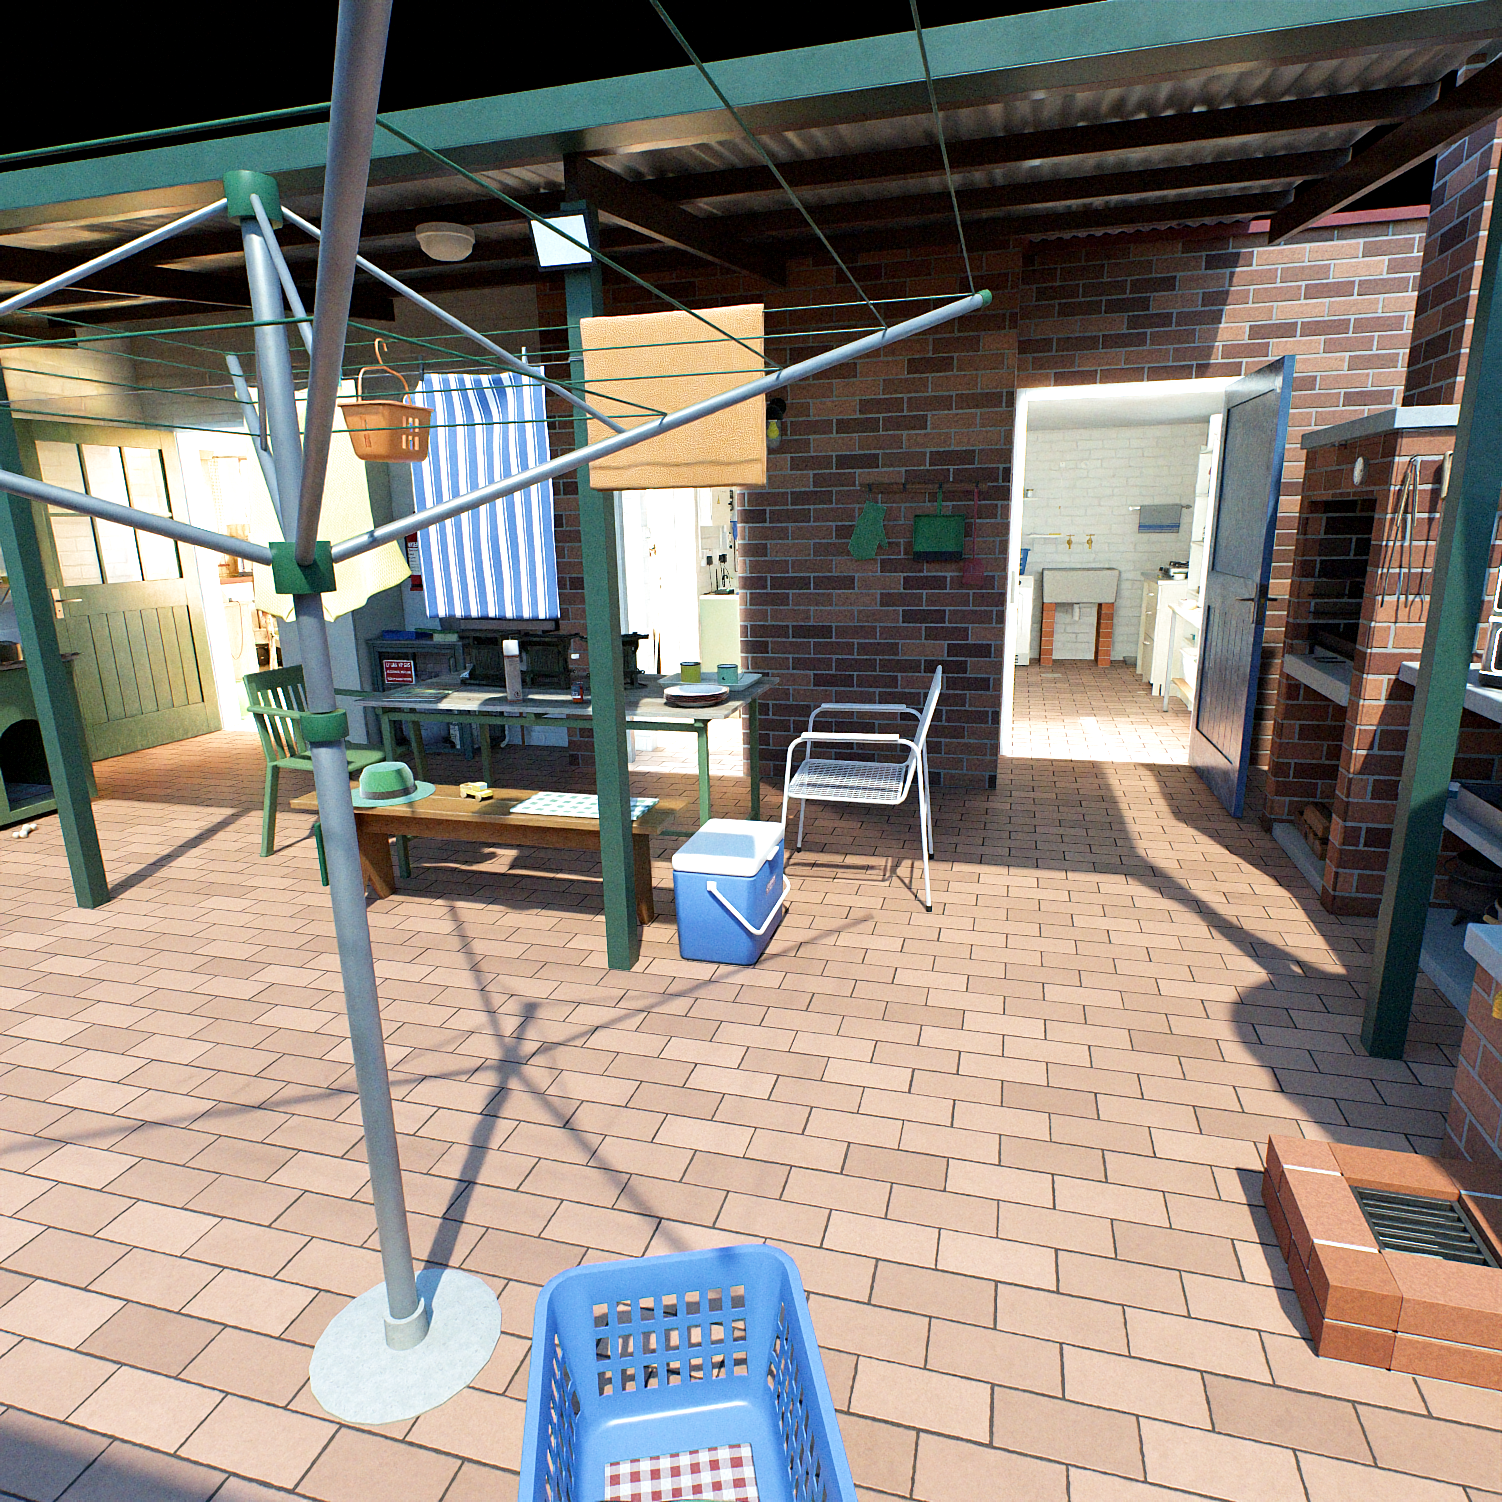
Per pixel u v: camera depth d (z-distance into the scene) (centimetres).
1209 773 479.3
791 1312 140.5
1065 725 631.9
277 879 383.1
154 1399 154.6
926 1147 212.4
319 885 375.7
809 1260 180.8
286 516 128.0
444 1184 203.7
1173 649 717.2
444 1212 195.4
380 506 580.1
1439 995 273.8
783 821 341.1
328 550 130.9
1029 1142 213.4
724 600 656.1
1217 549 485.5
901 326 170.3
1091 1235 185.6
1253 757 520.8
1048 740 591.1
